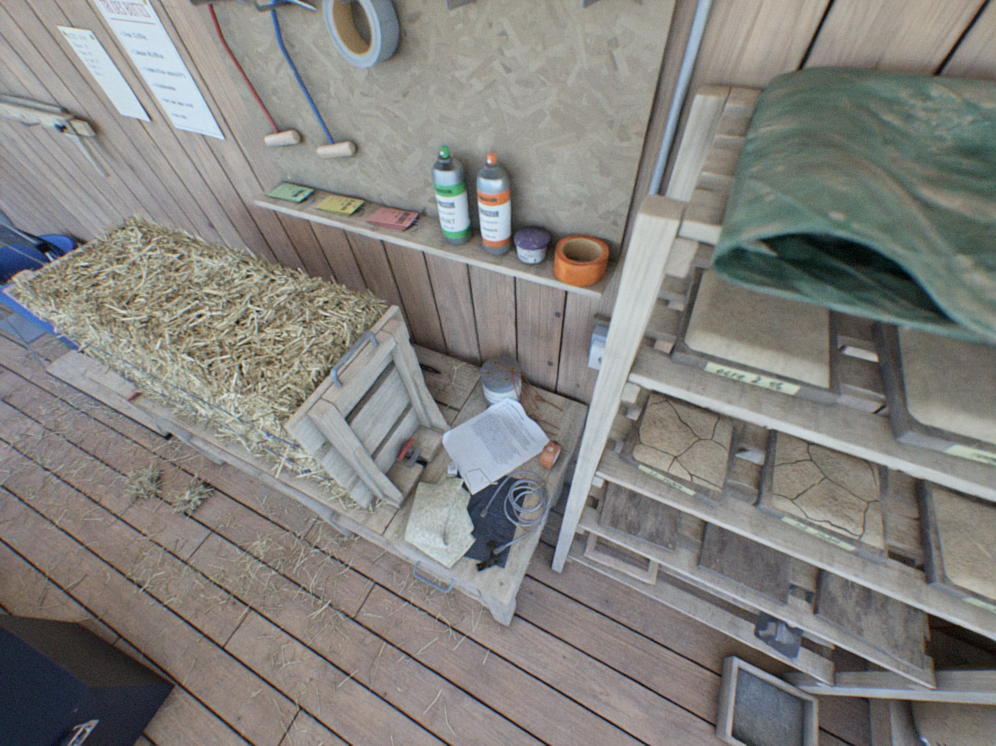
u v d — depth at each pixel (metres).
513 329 1.201
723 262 0.330
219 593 1.665
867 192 0.297
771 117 0.430
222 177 1.284
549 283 0.834
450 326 1.338
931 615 1.347
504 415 1.276
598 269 0.783
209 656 1.536
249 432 0.954
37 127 1.580
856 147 0.353
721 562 1.029
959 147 0.406
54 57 1.212
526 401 1.306
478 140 0.785
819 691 1.260
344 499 1.092
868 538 0.711
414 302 1.327
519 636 1.524
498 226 0.827
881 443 0.488
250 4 0.788
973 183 0.378
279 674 1.491
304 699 1.440
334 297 0.945
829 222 0.270
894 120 0.422
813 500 0.751
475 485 1.141
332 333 0.914
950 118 0.415
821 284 0.312
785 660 1.208
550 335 1.148
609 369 0.573
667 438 0.841
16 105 1.454
